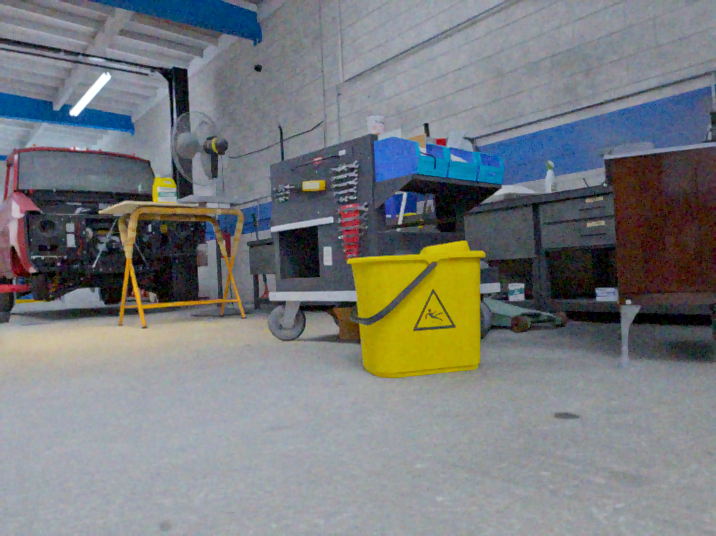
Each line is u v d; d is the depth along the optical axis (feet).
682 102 12.370
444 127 17.880
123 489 3.377
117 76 34.574
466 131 17.181
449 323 6.649
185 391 6.305
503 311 11.146
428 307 6.573
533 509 2.821
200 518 2.910
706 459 3.397
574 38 14.321
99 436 4.595
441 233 9.718
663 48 12.647
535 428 4.215
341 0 21.889
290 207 10.287
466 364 6.713
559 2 14.619
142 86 37.313
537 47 15.166
